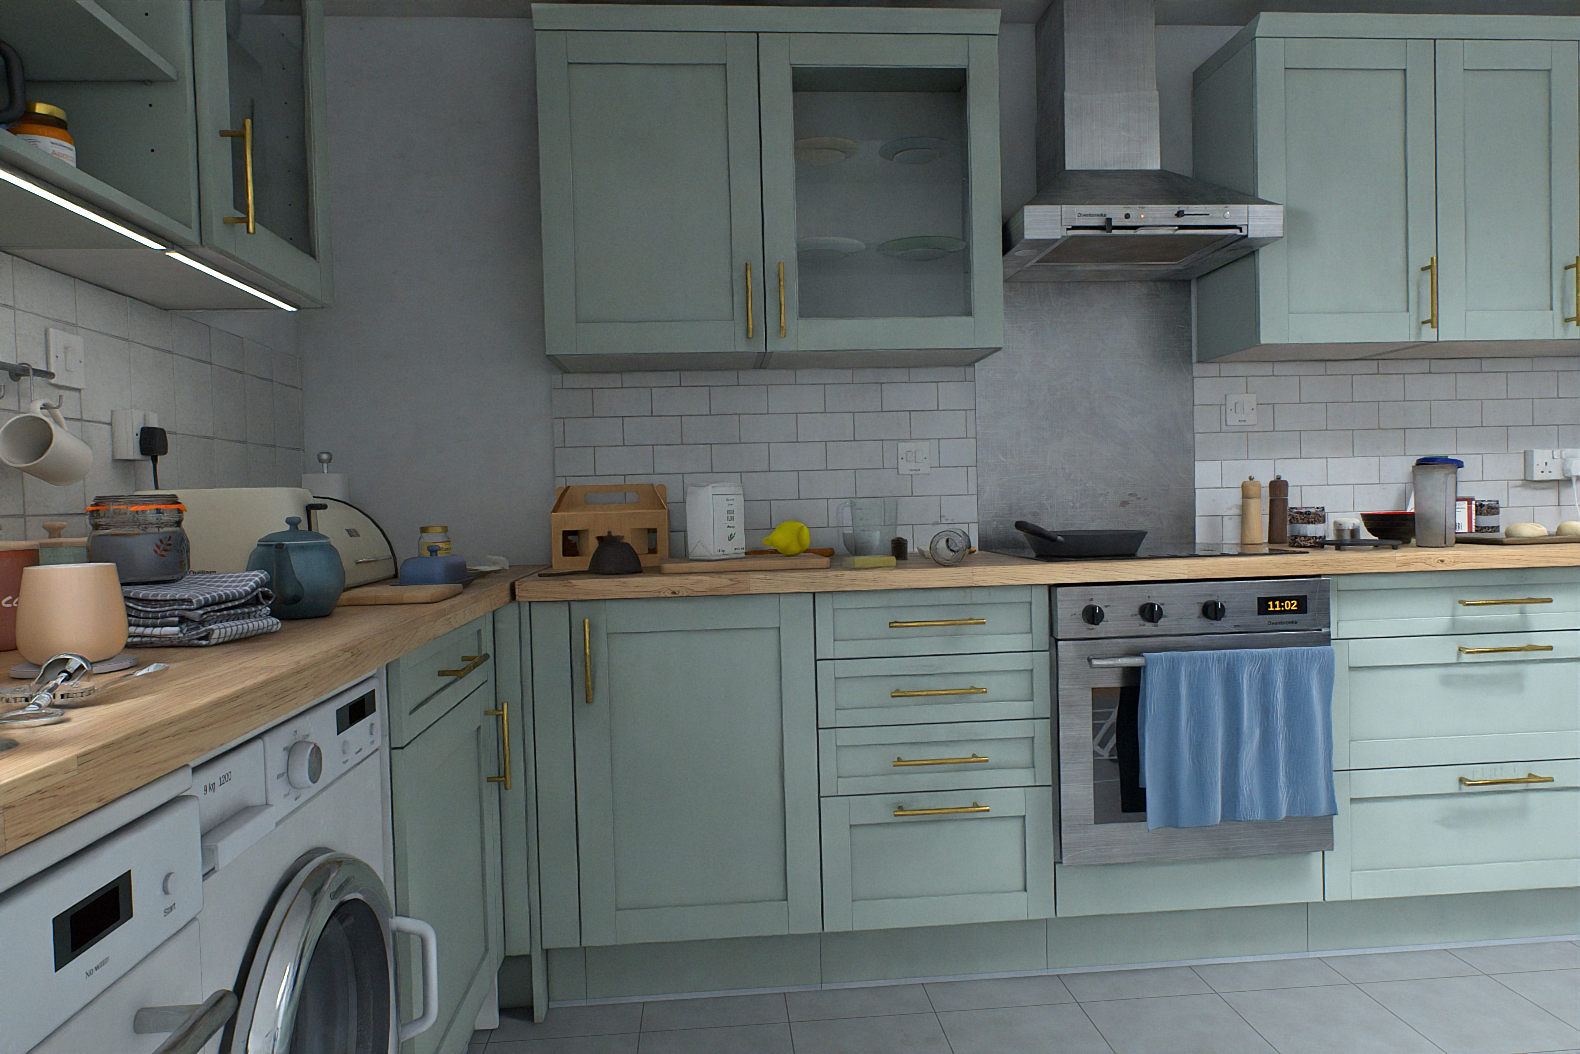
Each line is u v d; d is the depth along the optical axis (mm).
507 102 2657
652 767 2158
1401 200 2524
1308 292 2510
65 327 1660
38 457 1532
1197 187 2451
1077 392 2792
